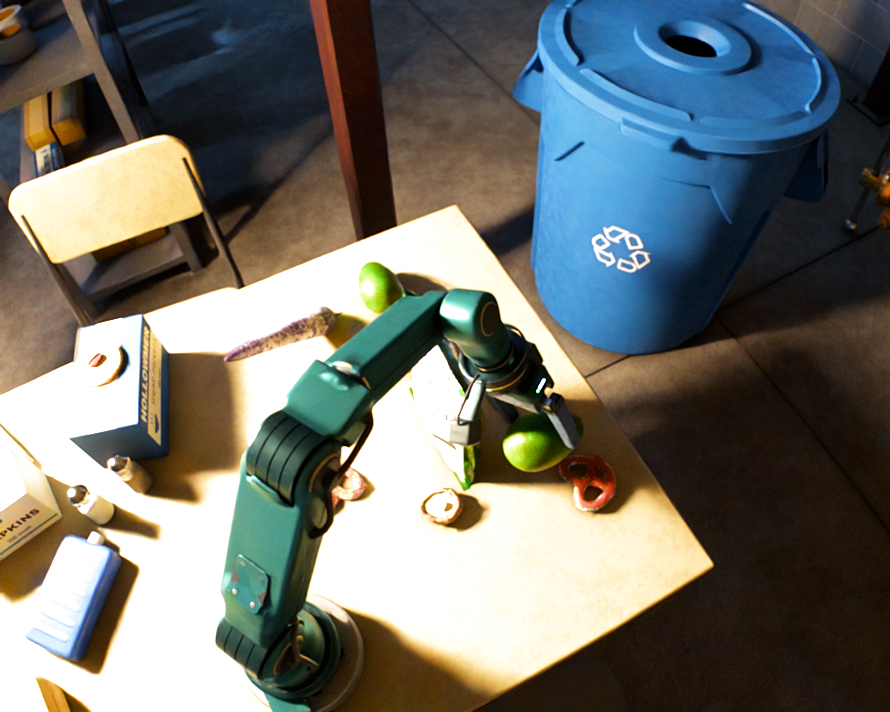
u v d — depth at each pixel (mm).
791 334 1872
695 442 1689
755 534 1540
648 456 1672
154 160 1164
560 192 1515
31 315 2000
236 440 913
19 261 2145
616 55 1243
